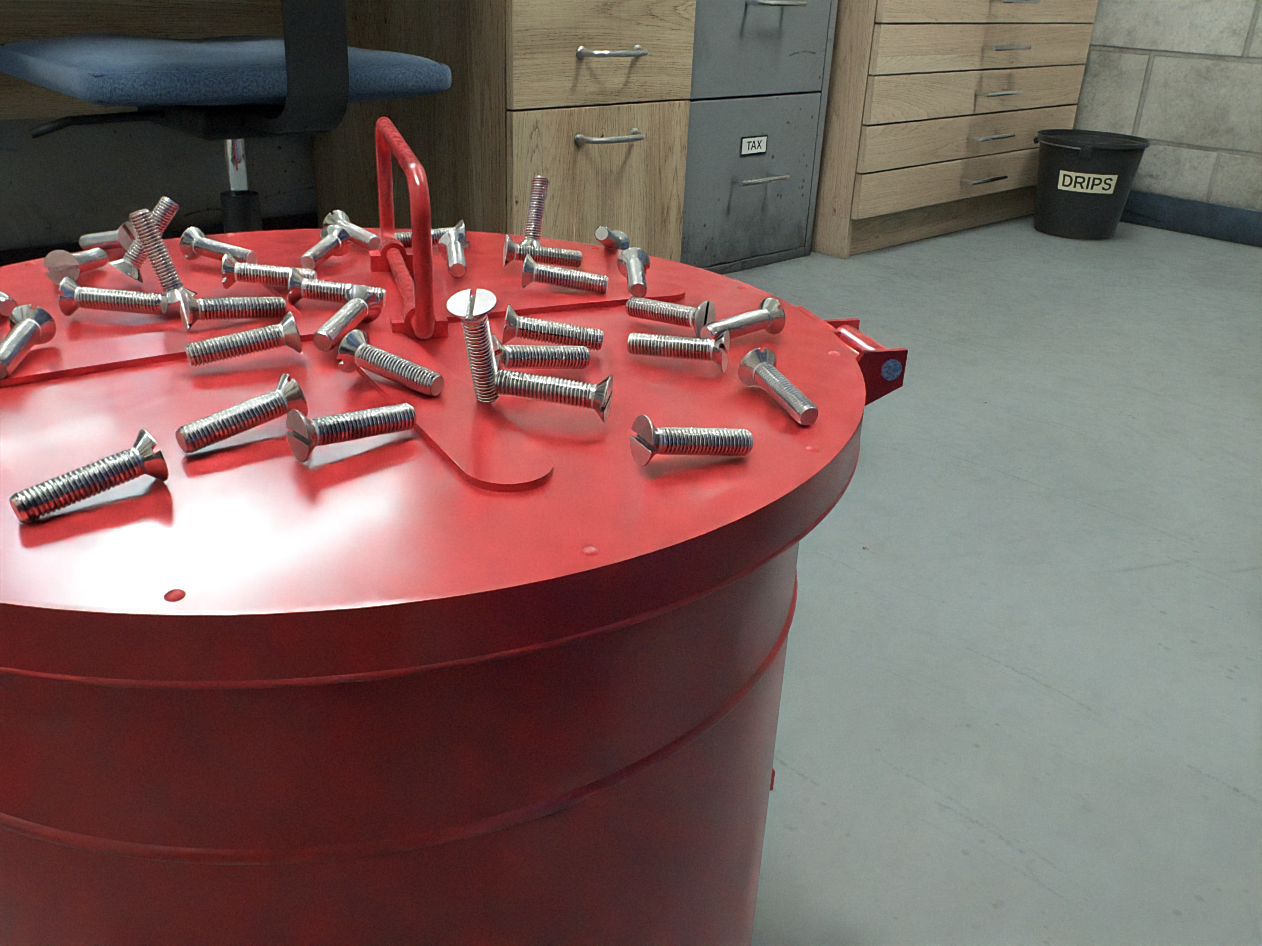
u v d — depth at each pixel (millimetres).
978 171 2715
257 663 243
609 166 1900
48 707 272
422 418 325
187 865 288
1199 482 1422
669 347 384
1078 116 3019
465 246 496
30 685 270
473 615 252
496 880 311
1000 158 2769
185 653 241
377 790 284
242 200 1512
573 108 1803
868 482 1381
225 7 1869
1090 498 1364
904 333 1970
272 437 315
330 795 282
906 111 2416
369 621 244
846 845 801
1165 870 791
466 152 1834
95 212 1997
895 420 1579
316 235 556
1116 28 2888
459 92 1805
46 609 237
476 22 1727
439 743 284
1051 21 2721
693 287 492
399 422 313
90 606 238
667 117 1957
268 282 438
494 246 546
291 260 486
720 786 368
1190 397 1719
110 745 273
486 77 1745
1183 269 2512
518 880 315
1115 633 1080
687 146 2102
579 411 344
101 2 1735
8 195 1889
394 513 279
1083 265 2509
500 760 294
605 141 1819
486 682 281
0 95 1681
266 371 360
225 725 269
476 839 301
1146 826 832
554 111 1778
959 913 747
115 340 376
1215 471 1457
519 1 1663
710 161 2160
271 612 239
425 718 279
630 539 275
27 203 1914
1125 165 2673
